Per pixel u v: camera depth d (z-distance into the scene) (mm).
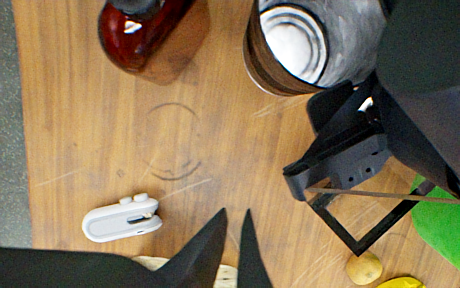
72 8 333
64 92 364
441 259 549
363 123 198
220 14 359
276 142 431
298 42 381
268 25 369
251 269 150
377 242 517
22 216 1184
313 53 390
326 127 191
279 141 431
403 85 85
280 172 449
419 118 91
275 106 412
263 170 444
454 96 74
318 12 357
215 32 366
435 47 81
